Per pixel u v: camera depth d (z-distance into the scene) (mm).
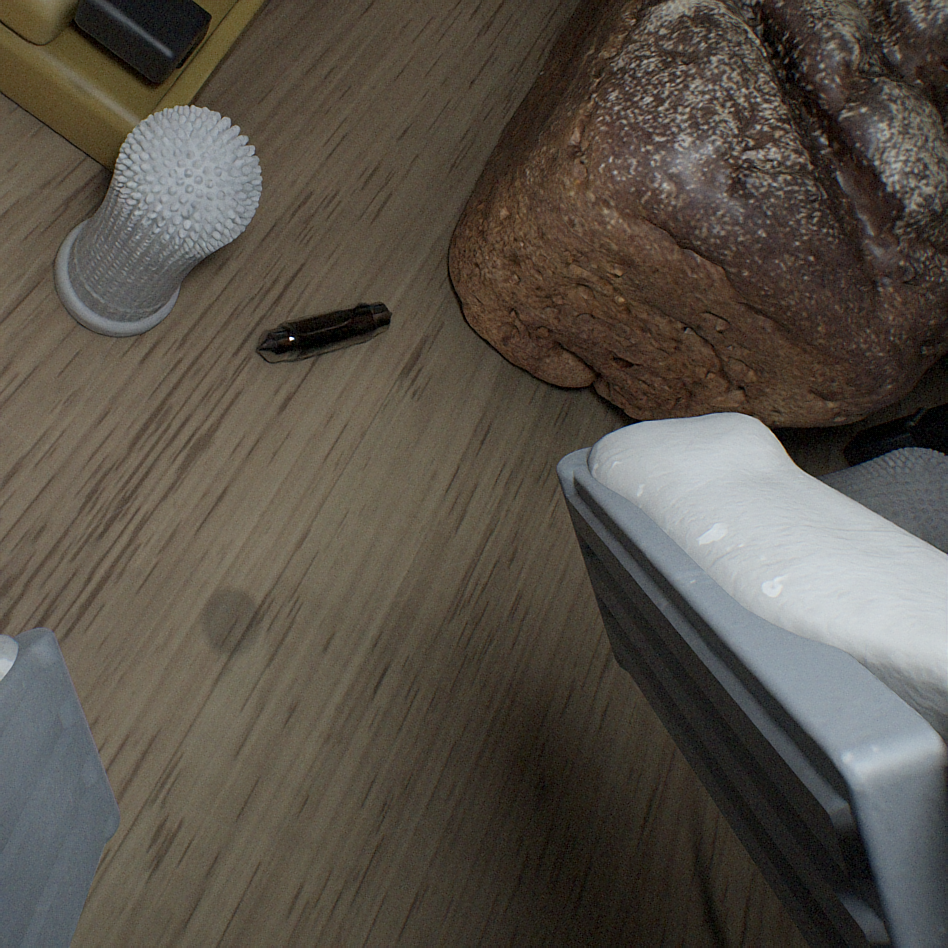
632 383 197
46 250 184
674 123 154
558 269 179
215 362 191
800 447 260
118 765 157
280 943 158
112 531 170
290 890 161
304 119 224
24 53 177
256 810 164
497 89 258
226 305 197
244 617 175
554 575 209
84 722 67
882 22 170
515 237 186
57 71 177
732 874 201
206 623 171
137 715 161
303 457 192
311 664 177
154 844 155
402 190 230
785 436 259
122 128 181
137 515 173
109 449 175
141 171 144
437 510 201
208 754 164
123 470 175
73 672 159
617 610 59
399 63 245
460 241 210
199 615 171
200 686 167
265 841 163
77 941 145
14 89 186
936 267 156
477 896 175
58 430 172
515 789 186
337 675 179
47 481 168
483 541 204
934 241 156
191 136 143
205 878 156
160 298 175
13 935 52
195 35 170
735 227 152
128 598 167
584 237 167
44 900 56
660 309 174
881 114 151
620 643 62
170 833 156
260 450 188
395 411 206
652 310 175
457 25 260
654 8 169
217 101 215
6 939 50
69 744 64
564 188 167
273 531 183
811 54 159
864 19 160
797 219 150
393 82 241
